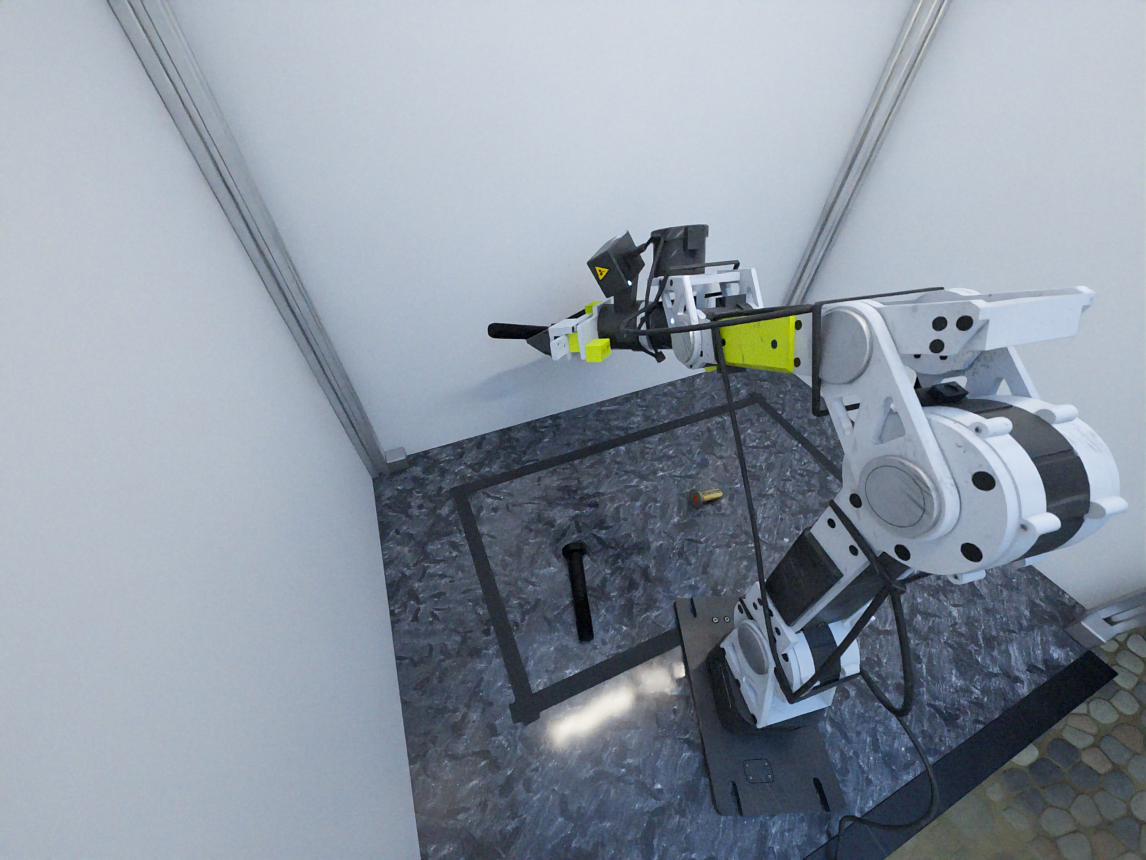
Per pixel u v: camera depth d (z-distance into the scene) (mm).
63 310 168
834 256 727
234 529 241
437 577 562
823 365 239
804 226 704
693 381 854
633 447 728
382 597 518
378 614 479
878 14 510
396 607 534
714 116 517
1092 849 924
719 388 840
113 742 136
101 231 204
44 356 153
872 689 317
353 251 463
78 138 208
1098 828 947
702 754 436
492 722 452
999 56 482
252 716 208
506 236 518
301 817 223
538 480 676
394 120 400
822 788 411
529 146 460
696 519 630
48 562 133
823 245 710
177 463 209
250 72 343
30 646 121
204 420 244
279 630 257
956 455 187
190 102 326
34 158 176
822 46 510
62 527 141
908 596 555
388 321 534
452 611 532
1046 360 516
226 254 351
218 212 362
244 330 341
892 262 645
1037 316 176
